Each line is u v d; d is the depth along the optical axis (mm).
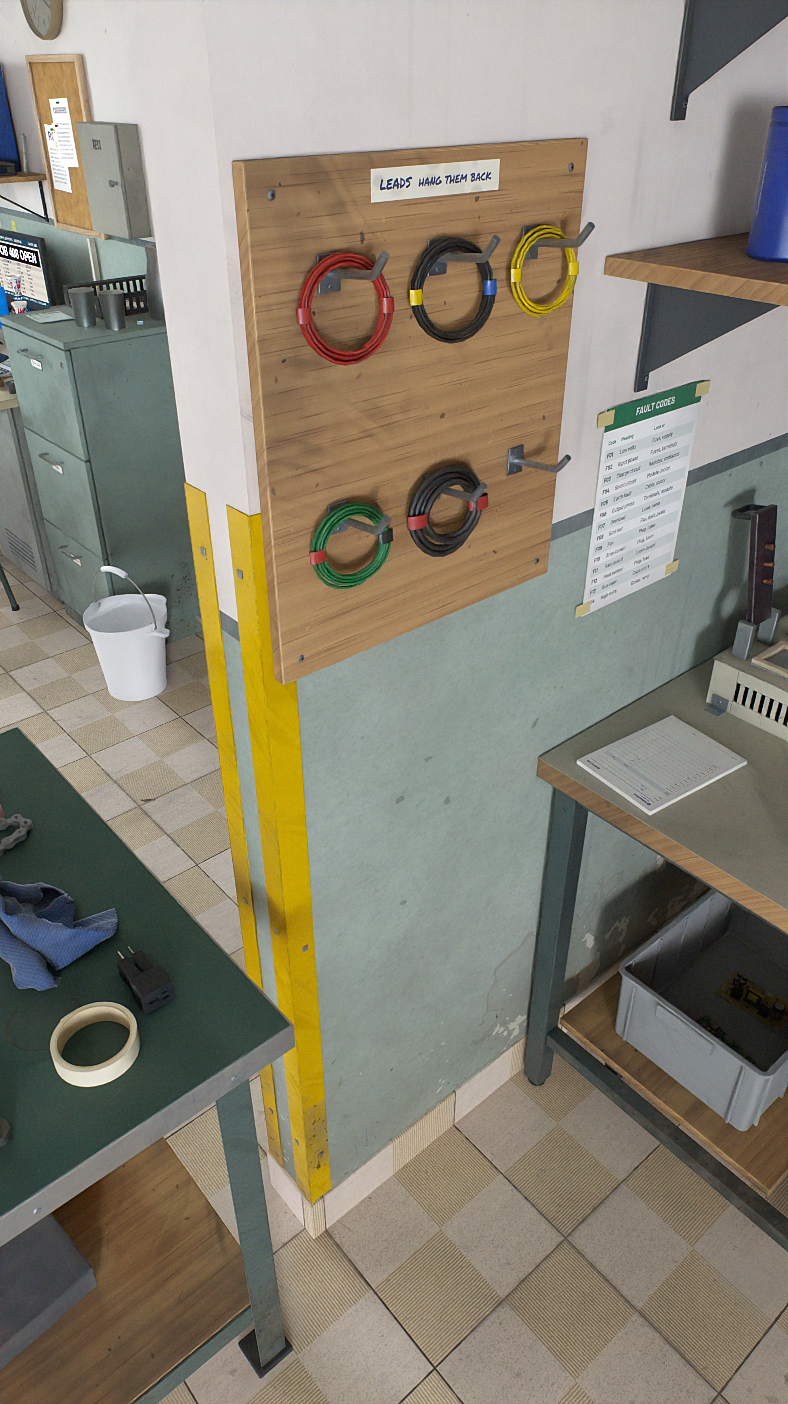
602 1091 1726
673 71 1050
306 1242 1649
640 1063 1724
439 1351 1508
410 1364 1493
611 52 981
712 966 1905
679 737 1499
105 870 1266
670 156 1103
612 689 1536
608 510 1312
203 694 3089
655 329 1194
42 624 3481
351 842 1257
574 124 990
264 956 1347
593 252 1087
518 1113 1850
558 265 1030
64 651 3320
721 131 1142
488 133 924
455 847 1428
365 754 1199
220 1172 1753
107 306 2781
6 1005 1085
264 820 1167
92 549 3095
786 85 1185
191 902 2320
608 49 977
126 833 2530
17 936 1124
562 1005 1939
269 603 984
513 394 1069
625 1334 1527
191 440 965
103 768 2765
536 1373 1482
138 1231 1471
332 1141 1561
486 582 1178
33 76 3464
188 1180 1538
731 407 1413
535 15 903
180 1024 1062
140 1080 1004
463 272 949
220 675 1112
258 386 855
